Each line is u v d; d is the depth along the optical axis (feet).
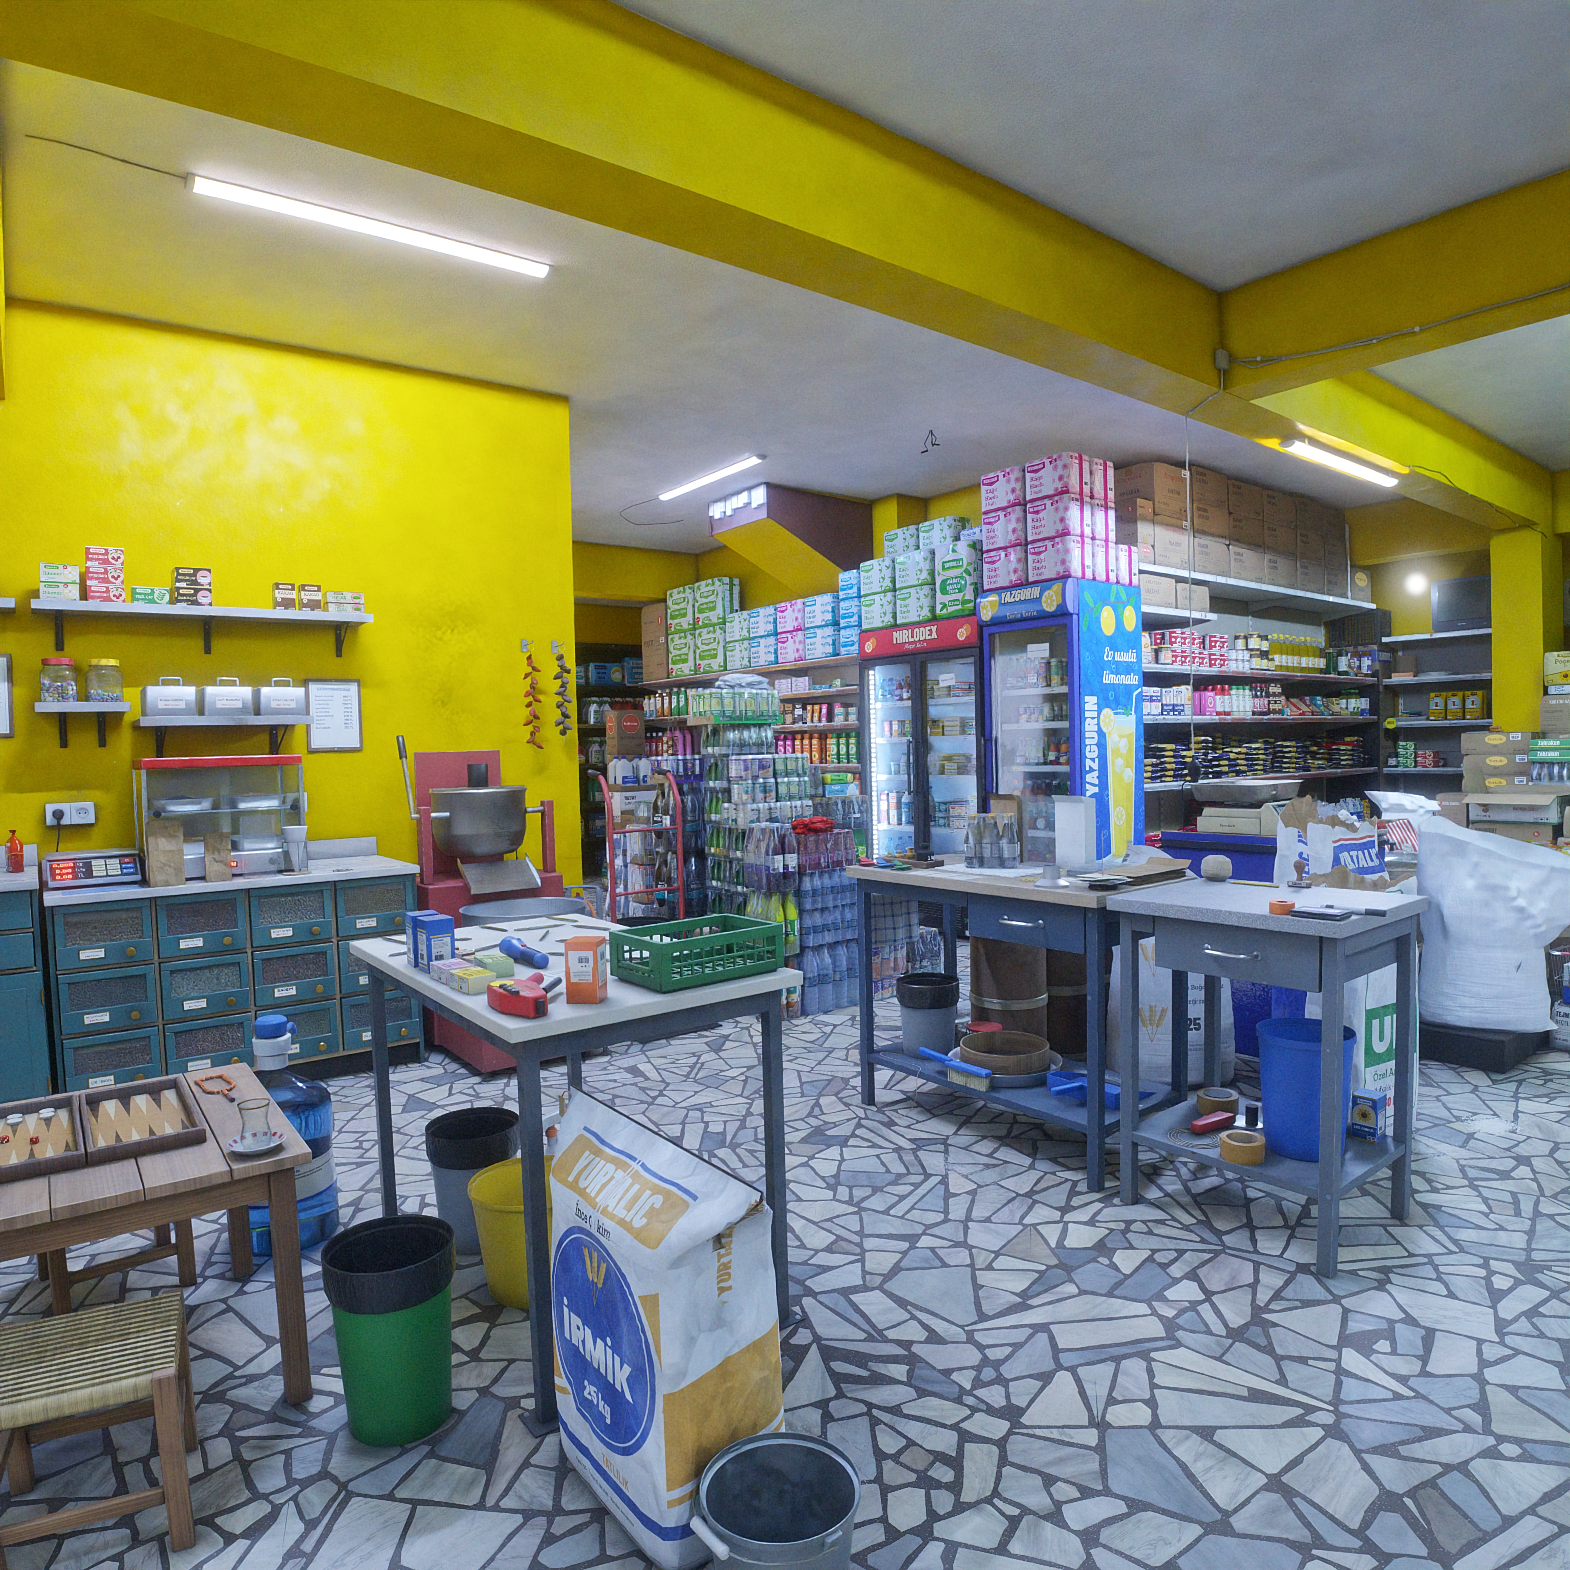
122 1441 5.683
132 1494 4.793
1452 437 17.962
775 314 13.444
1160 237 11.440
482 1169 7.997
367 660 14.532
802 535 22.763
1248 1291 7.133
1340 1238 7.826
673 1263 4.651
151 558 12.818
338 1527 5.051
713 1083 12.184
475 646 15.512
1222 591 23.049
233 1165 5.829
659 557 29.323
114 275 11.439
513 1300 7.214
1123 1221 8.320
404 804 14.892
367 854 14.506
